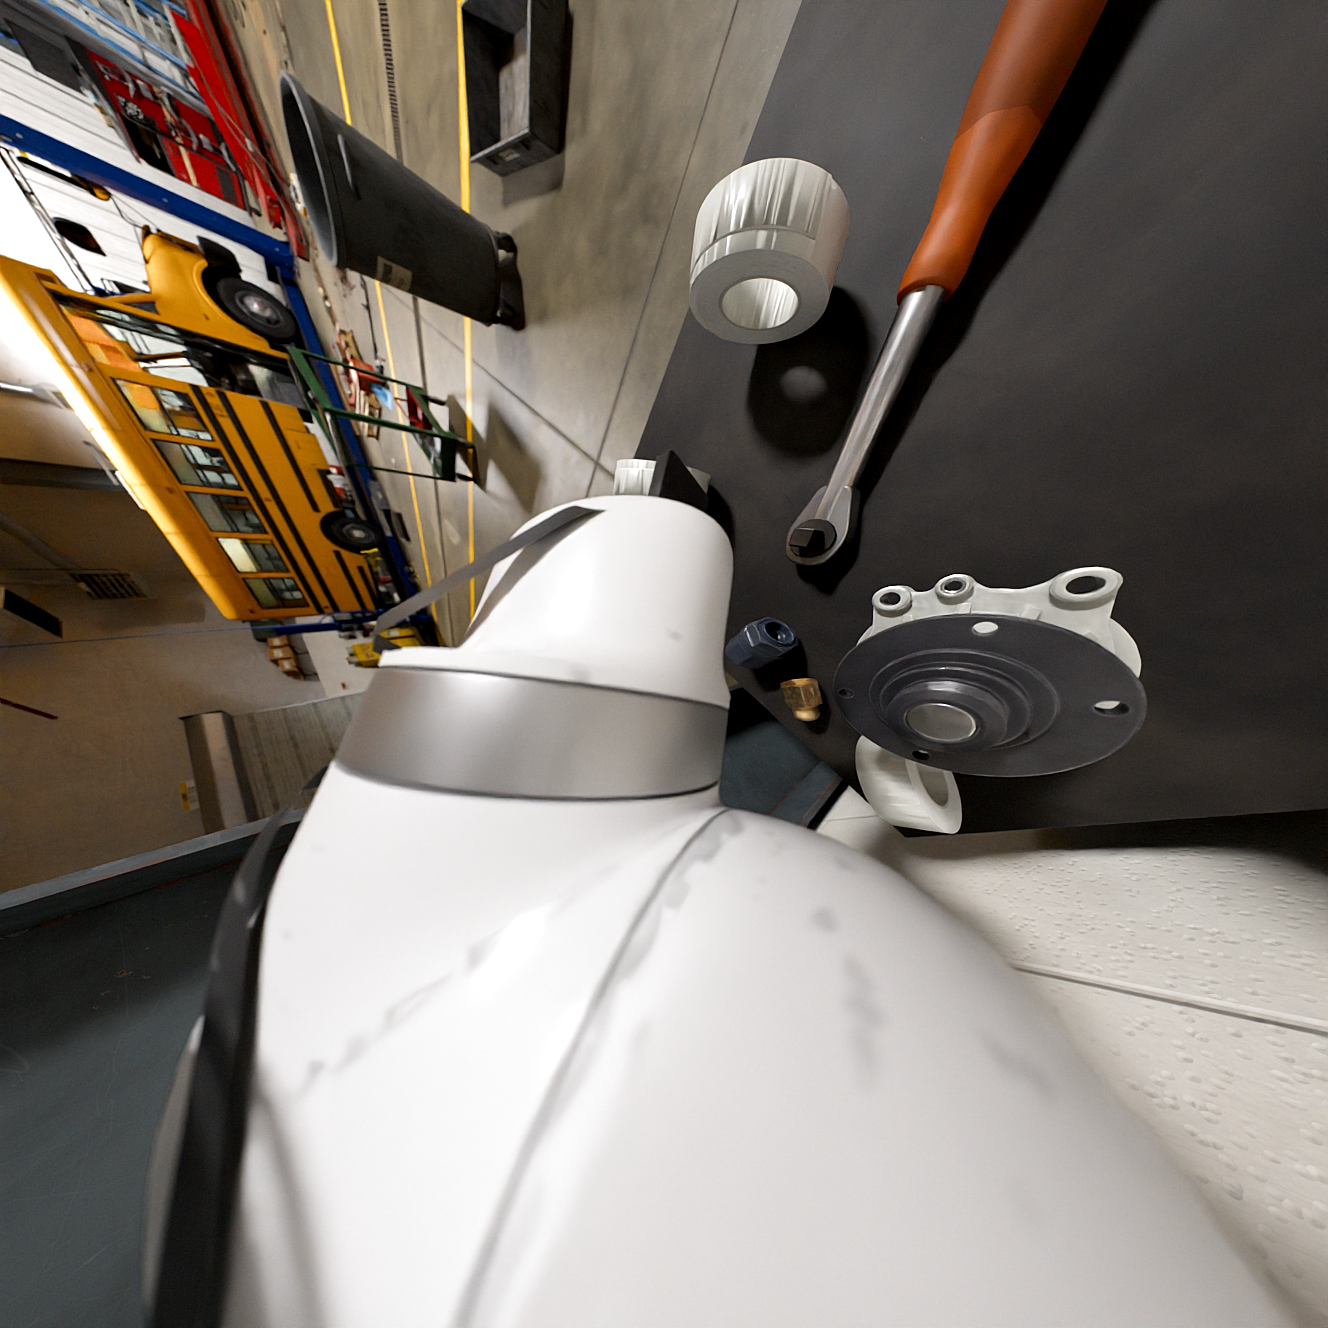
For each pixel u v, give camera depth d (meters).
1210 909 0.168
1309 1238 0.090
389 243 1.326
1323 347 0.092
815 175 0.115
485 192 1.566
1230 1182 0.103
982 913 0.228
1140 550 0.124
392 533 6.605
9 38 3.735
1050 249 0.115
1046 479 0.134
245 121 3.255
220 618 9.389
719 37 0.821
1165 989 0.149
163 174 4.858
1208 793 0.133
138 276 5.422
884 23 0.122
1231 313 0.099
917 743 0.087
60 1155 0.181
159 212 5.062
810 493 0.196
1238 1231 0.096
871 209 0.141
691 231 1.016
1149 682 0.134
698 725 0.055
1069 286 0.115
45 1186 0.174
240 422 4.953
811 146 0.146
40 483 6.445
